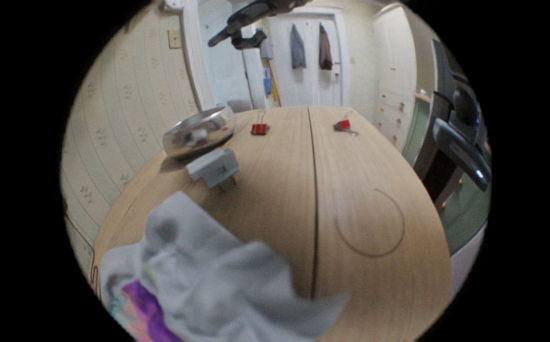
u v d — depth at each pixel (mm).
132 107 191
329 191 119
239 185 142
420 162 341
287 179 139
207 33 746
